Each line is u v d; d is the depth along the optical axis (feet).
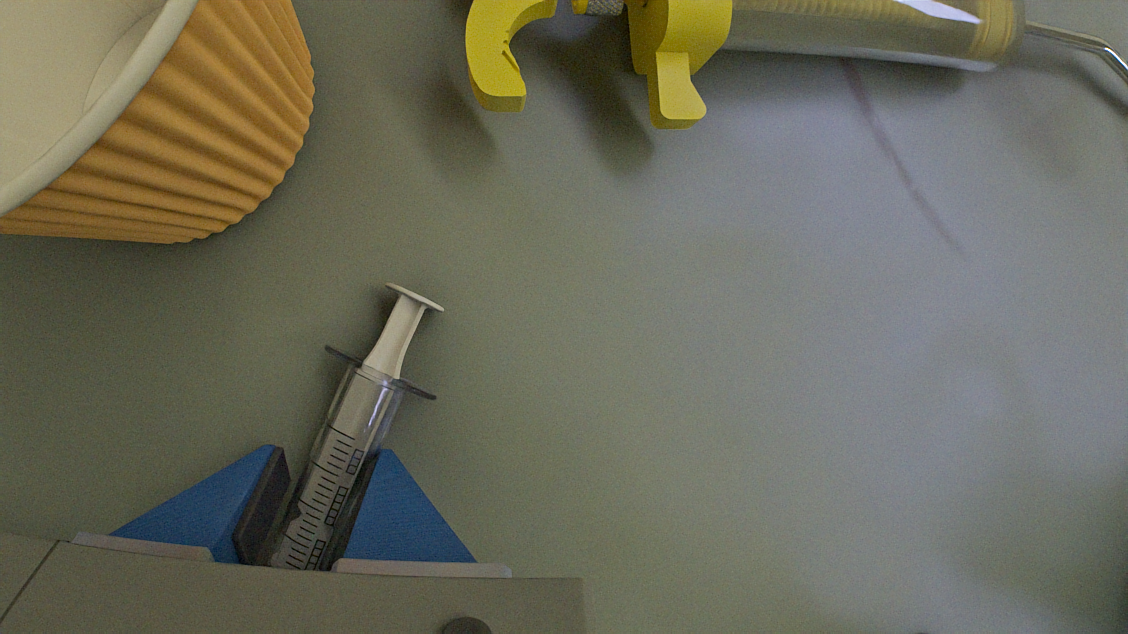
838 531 0.498
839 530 0.498
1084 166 0.530
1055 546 0.506
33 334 0.478
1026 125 0.528
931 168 0.520
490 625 0.250
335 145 0.499
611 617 0.486
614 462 0.494
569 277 0.501
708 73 0.515
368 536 0.371
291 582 0.262
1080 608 0.503
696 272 0.505
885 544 0.499
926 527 0.501
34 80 0.409
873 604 0.495
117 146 0.260
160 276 0.487
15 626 0.214
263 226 0.493
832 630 0.493
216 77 0.299
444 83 0.506
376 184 0.499
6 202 0.224
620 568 0.489
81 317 0.481
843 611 0.494
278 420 0.485
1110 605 0.505
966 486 0.505
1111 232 0.527
